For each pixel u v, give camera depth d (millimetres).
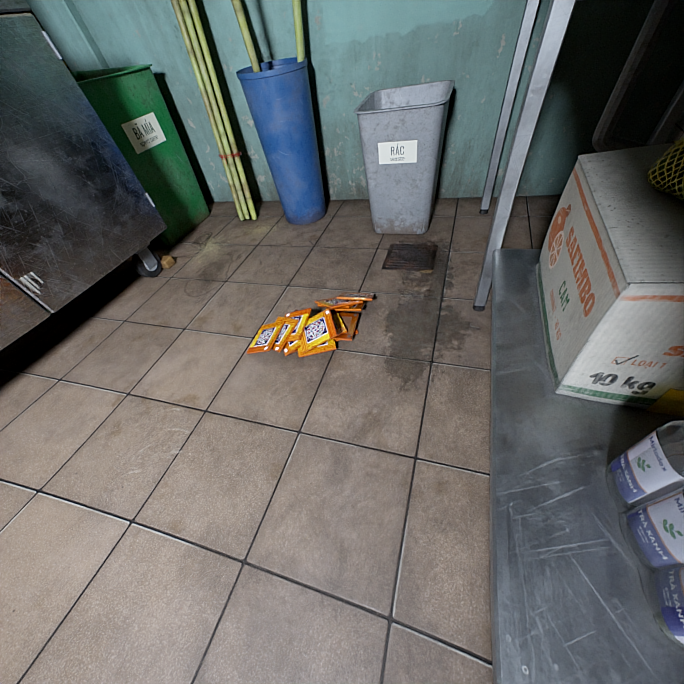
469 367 874
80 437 899
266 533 663
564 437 487
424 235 1363
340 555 617
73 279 1061
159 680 545
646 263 372
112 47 1525
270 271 1343
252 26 1308
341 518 662
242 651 549
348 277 1233
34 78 935
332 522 659
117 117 1295
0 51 875
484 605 543
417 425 778
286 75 1156
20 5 910
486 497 650
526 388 551
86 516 745
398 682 500
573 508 424
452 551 597
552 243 657
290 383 922
